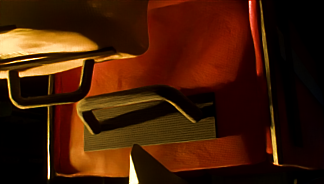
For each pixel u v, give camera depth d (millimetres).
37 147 2814
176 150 377
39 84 2922
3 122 2402
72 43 292
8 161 2101
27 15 274
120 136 406
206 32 386
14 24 279
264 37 353
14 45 296
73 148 438
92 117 401
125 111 409
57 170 448
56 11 266
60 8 265
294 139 377
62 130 452
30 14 273
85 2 263
